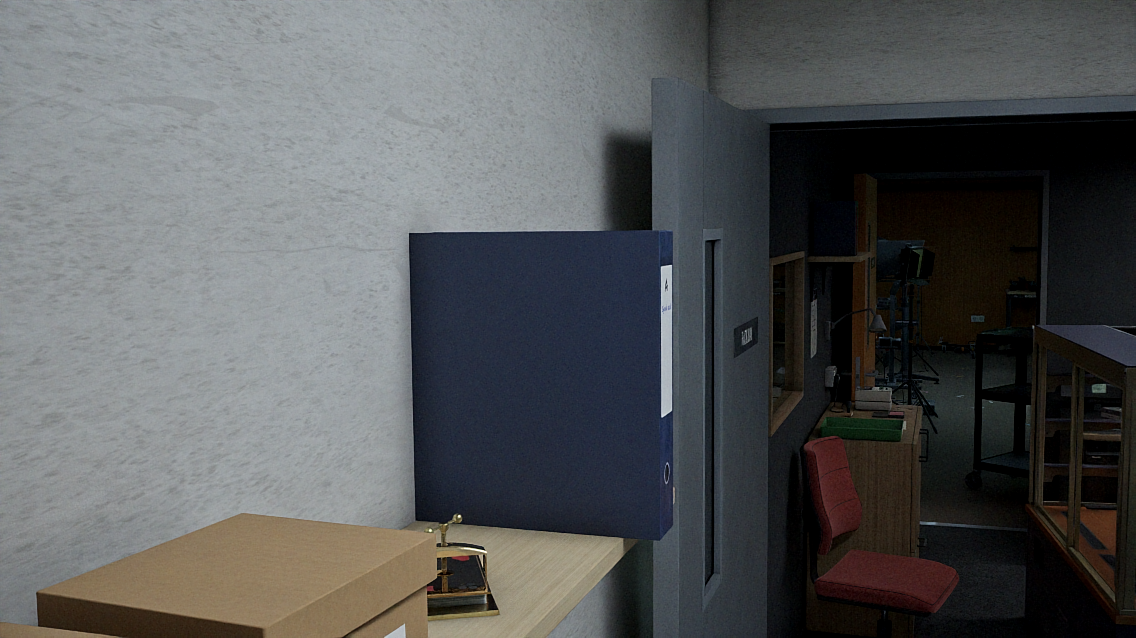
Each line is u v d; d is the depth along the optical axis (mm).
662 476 1164
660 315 1144
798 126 2717
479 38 1397
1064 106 2482
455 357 1217
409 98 1218
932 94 2577
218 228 902
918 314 15068
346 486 1104
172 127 845
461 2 1343
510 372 1198
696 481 1951
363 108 1123
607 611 1981
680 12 2437
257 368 957
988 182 15062
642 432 1156
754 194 2486
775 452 3944
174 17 845
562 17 1695
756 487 2586
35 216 718
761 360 2622
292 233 1005
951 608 5242
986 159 6406
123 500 801
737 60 2714
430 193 1272
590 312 1163
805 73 2665
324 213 1056
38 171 720
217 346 903
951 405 10918
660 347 1146
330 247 1067
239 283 930
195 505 880
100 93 772
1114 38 2445
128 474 806
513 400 1199
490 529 1210
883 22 2598
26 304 713
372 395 1151
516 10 1514
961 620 5083
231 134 916
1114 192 6205
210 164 890
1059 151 6279
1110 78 2454
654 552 1845
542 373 1186
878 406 5410
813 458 4251
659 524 1159
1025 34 2502
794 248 4340
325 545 771
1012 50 2514
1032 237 14943
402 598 755
